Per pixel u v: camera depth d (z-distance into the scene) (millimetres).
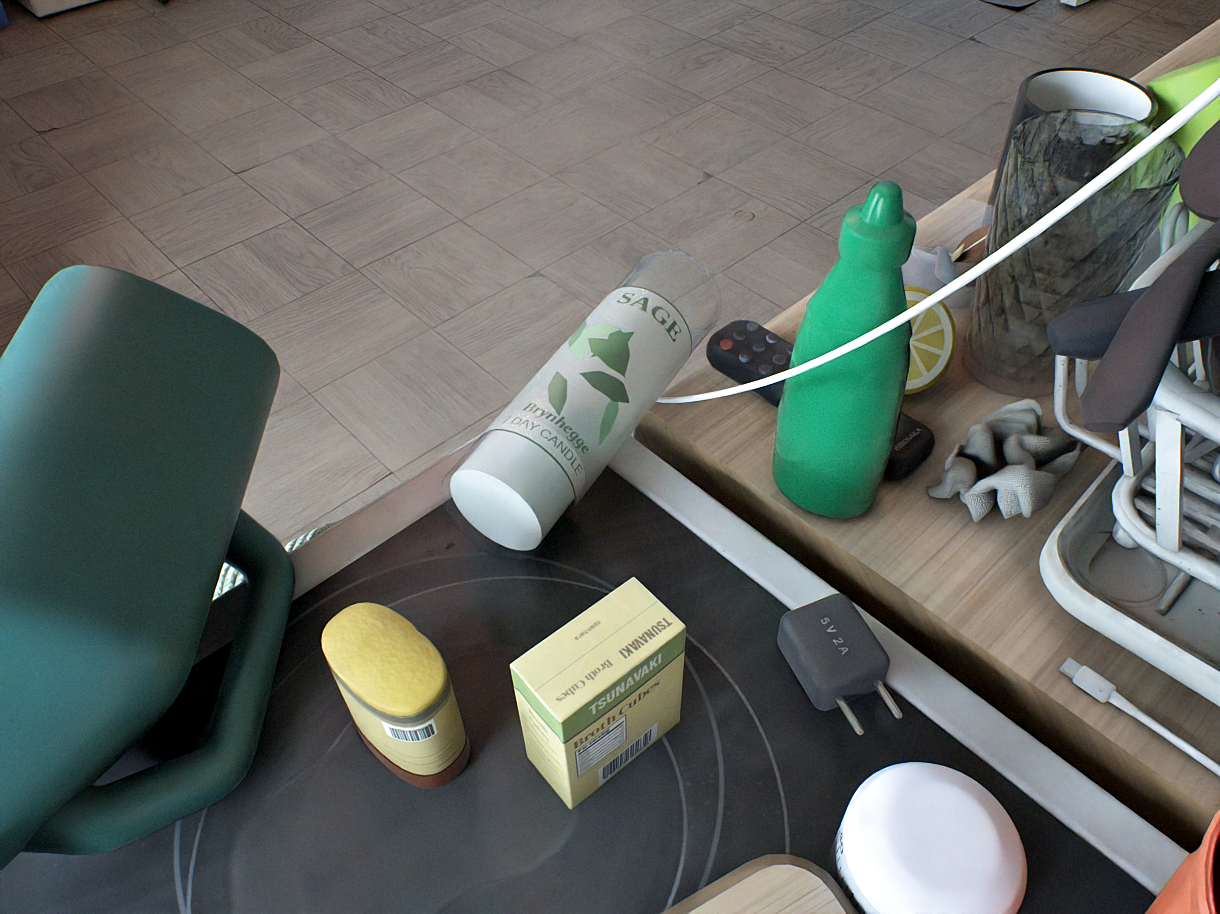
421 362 1974
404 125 2692
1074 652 437
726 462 524
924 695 419
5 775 315
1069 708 418
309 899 364
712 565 472
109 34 3168
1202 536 428
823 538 490
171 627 356
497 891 365
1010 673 434
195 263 2236
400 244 2277
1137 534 431
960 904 302
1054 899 360
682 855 373
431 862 373
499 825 383
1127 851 371
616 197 2407
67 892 368
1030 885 363
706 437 538
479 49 3037
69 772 329
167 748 409
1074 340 369
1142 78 839
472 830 382
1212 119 573
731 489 532
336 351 2003
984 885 305
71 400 376
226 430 417
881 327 362
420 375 1945
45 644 325
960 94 2767
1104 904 358
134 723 348
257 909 362
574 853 375
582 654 348
